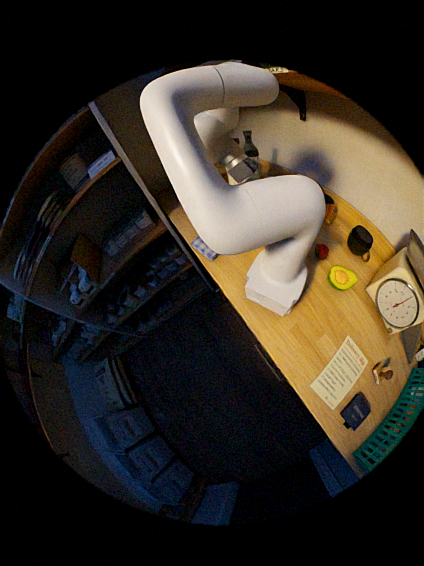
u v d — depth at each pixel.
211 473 0.640
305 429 0.725
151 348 1.315
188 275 1.228
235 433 0.858
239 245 0.136
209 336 1.252
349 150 0.156
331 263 0.351
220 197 0.103
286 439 0.727
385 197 0.159
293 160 0.398
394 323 0.186
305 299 0.336
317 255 0.359
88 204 0.480
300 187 0.108
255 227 0.122
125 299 0.836
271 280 0.291
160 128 0.055
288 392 0.928
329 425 0.187
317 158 0.296
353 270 0.325
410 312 0.122
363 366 0.222
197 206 0.107
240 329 1.220
